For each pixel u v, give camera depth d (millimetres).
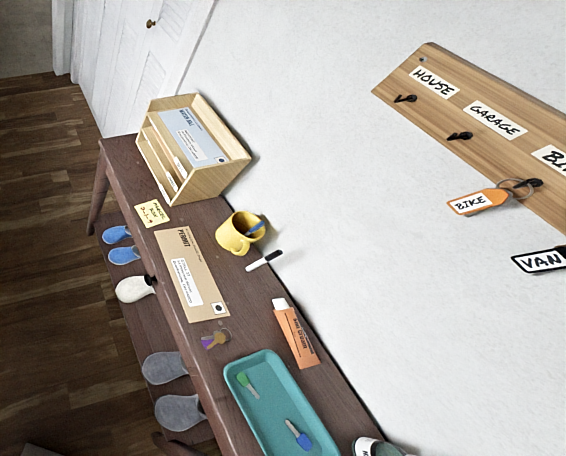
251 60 719
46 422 1185
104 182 1180
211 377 625
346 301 604
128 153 995
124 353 1325
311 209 641
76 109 2290
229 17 760
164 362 1088
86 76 2233
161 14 1113
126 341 1353
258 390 610
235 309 705
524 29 344
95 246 1626
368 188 528
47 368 1293
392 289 521
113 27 1554
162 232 820
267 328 680
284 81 646
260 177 759
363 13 488
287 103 649
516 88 353
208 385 617
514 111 352
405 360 522
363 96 510
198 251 787
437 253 454
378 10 469
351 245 574
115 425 1179
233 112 808
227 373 618
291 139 656
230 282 742
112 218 1508
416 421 523
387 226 511
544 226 356
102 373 1281
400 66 444
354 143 537
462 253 428
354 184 549
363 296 570
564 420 368
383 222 516
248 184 804
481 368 431
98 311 1429
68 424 1181
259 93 715
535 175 346
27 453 1007
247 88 747
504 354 407
